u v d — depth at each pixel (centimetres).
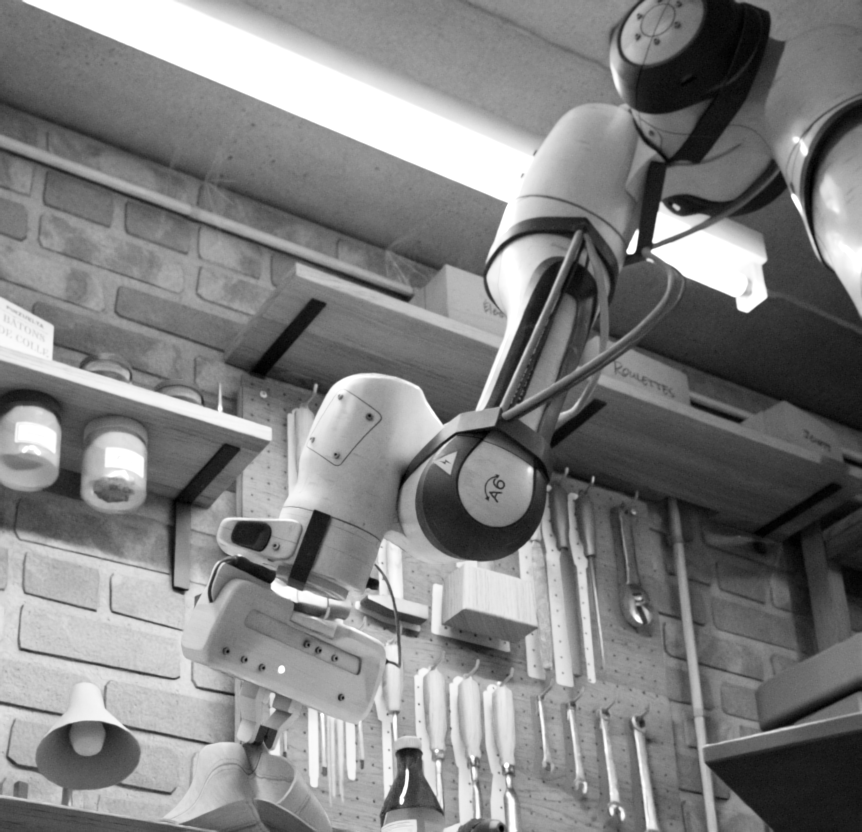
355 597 204.6
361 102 168.9
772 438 235.2
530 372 120.5
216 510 203.6
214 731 191.0
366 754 196.3
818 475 242.2
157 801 184.0
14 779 175.2
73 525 191.5
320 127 215.0
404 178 224.4
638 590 229.7
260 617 123.1
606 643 225.6
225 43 161.2
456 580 207.6
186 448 189.5
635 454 235.8
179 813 121.8
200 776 122.6
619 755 218.8
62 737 153.4
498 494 117.9
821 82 115.5
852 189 110.9
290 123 214.3
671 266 122.9
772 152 121.2
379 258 236.7
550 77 207.5
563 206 126.6
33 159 207.8
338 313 203.7
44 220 206.5
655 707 225.9
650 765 221.2
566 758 213.4
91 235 209.7
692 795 229.9
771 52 119.4
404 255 239.8
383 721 199.5
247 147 218.3
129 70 205.3
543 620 217.3
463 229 234.5
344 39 201.1
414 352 211.6
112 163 216.1
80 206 210.3
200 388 193.4
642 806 217.4
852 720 86.3
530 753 210.4
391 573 206.5
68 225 208.3
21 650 182.0
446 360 213.4
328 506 124.2
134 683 188.2
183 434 186.8
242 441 188.3
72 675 183.8
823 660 217.2
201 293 215.7
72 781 153.6
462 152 176.0
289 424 209.6
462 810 200.9
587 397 123.7
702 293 249.1
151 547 196.2
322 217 231.7
